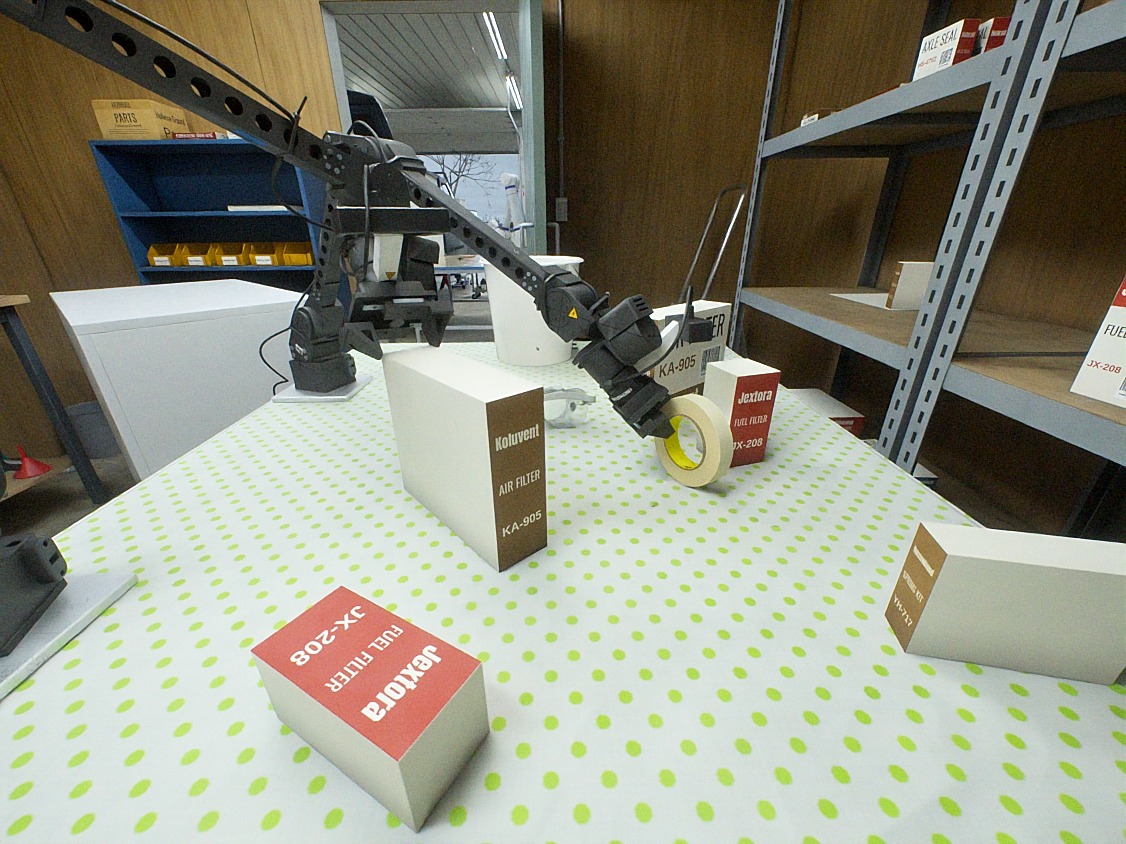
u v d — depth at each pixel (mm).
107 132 2005
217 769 324
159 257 2218
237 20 2041
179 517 606
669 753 331
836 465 720
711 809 299
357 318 585
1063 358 738
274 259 2222
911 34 1387
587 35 2057
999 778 314
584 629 433
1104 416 520
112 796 309
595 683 382
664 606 458
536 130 1437
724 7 2015
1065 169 967
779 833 287
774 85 1350
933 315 752
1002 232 1105
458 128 10130
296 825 293
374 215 492
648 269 2472
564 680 385
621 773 319
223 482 689
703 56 2087
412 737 269
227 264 2230
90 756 333
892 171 1441
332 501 639
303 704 307
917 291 1130
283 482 687
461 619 445
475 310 6837
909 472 806
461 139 10783
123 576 486
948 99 884
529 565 515
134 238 2190
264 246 2326
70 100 2167
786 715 356
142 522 597
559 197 2329
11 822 296
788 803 302
